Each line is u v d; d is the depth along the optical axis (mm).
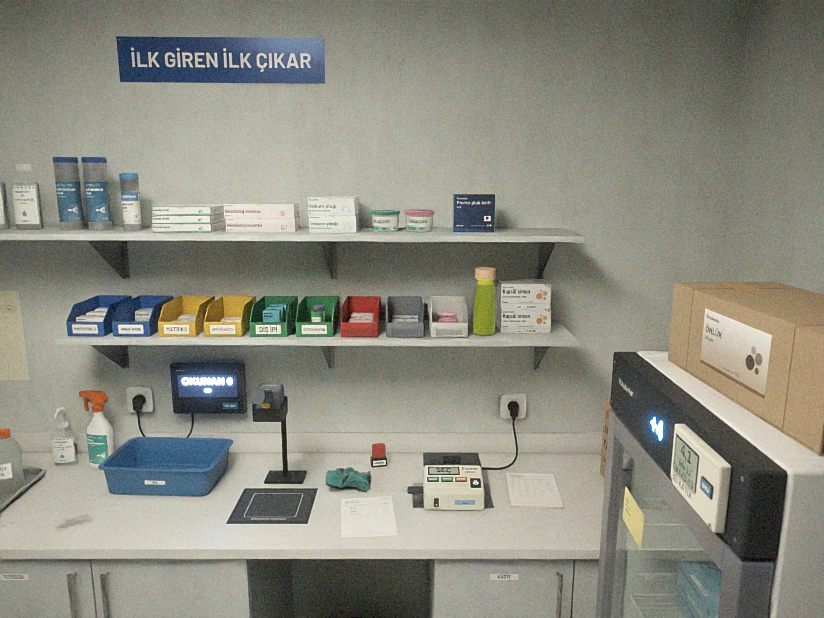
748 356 1032
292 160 2030
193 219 1854
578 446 2209
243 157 2027
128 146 2019
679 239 2087
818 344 869
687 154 2033
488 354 2161
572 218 2072
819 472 828
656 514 1422
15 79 1977
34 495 1911
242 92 1988
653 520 1425
